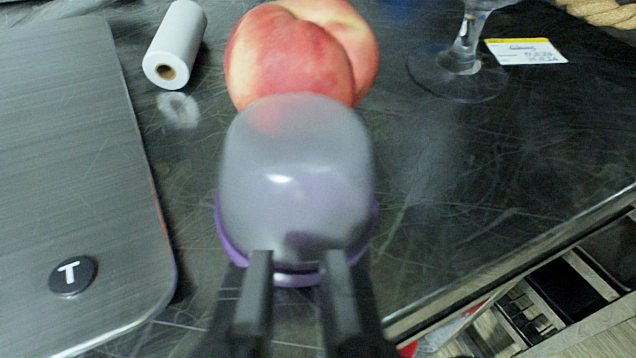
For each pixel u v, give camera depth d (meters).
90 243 0.159
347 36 0.191
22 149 0.194
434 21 0.349
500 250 0.191
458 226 0.200
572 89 0.285
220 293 0.096
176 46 0.253
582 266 0.520
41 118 0.210
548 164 0.232
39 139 0.199
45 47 0.257
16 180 0.180
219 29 0.327
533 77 0.294
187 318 0.164
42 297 0.144
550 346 0.596
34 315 0.139
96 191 0.178
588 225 0.239
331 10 0.198
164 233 0.164
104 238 0.161
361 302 0.094
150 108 0.255
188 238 0.190
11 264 0.152
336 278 0.097
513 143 0.244
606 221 0.272
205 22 0.302
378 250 0.189
